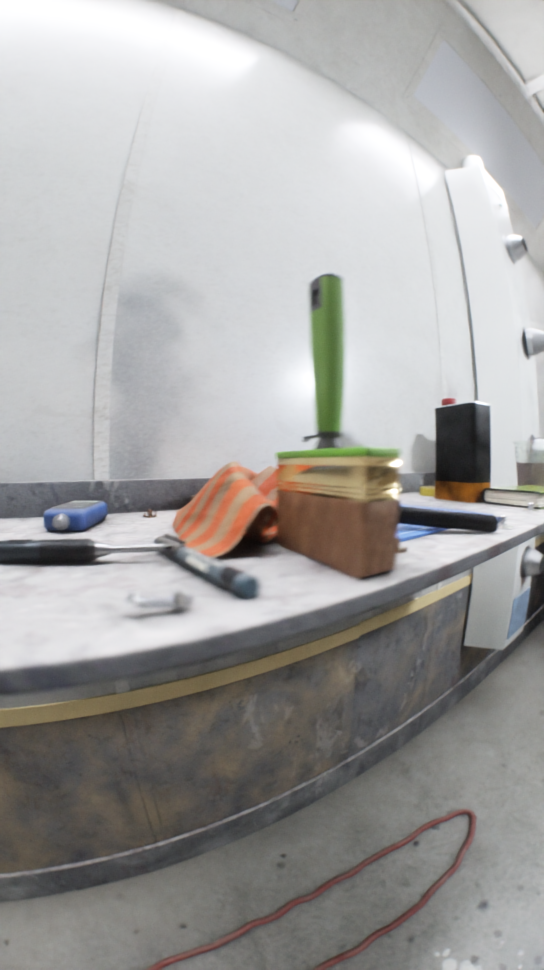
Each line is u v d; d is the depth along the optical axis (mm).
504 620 1041
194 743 582
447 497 656
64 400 466
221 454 609
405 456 881
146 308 524
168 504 533
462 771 802
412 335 895
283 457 298
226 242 592
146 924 359
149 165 495
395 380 854
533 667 1291
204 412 589
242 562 257
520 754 808
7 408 420
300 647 713
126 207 482
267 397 655
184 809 564
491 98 840
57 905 346
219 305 593
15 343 418
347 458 223
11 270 400
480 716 1049
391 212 859
